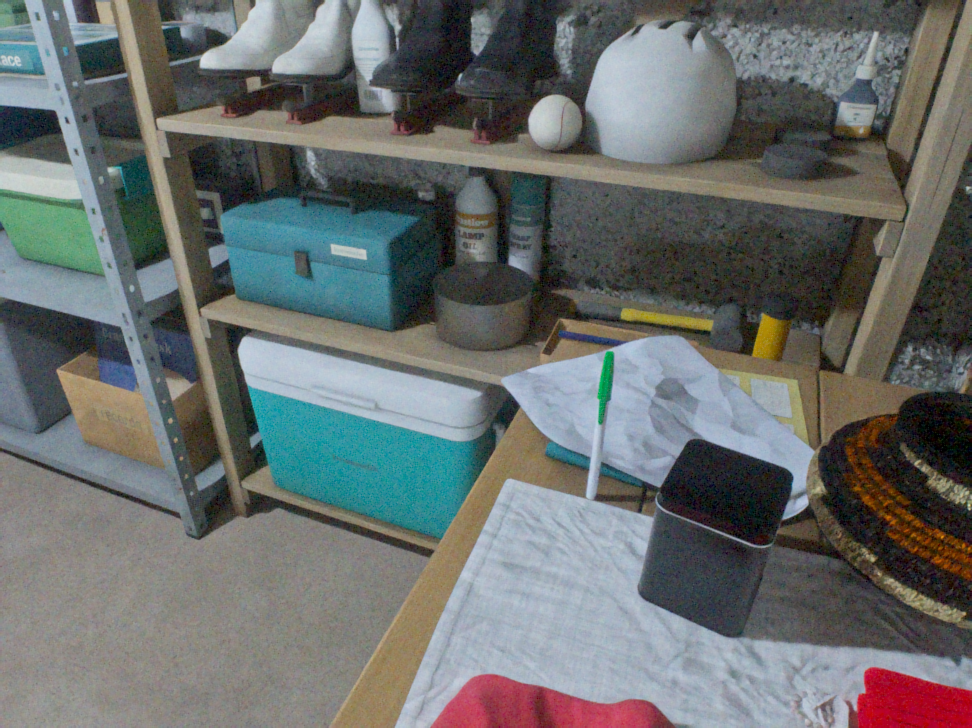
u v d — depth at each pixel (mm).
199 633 1384
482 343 1193
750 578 447
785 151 882
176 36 1294
